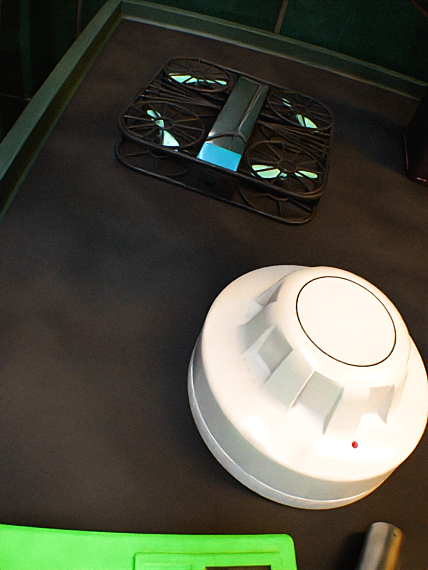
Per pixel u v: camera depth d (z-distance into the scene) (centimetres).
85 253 23.6
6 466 16.3
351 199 32.2
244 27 44.4
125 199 26.8
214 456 18.6
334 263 27.5
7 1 44.9
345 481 16.3
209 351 18.3
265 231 27.8
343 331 17.3
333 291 18.5
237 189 29.8
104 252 23.9
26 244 23.0
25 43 48.2
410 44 46.5
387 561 15.5
